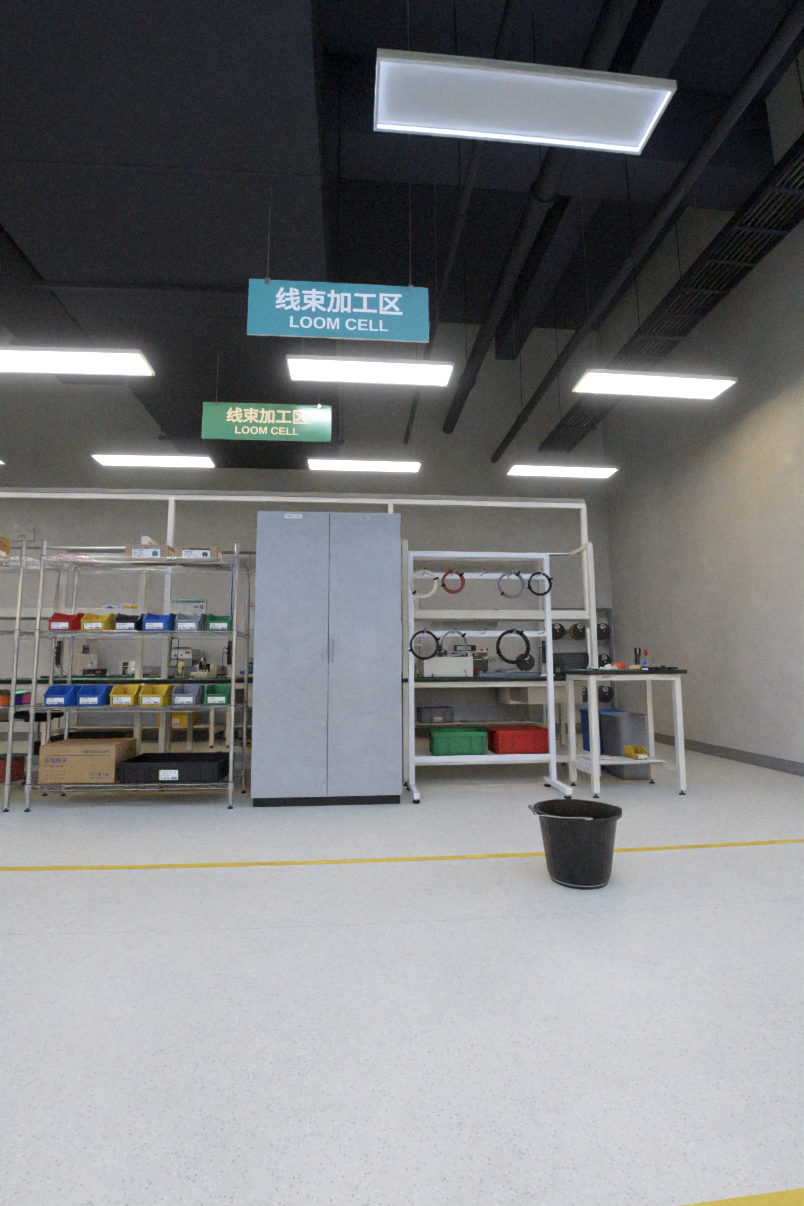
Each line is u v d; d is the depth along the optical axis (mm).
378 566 3438
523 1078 1068
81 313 3771
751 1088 1023
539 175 3377
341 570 3414
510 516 7033
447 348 7223
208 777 3231
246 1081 1062
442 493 6988
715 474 4995
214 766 3230
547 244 5298
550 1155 889
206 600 6565
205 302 3690
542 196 3464
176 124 2442
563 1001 1323
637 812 3069
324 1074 1083
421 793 3597
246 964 1502
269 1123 960
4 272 4775
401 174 4261
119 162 2626
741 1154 878
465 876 2149
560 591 6978
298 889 2027
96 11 1983
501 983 1406
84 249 3188
